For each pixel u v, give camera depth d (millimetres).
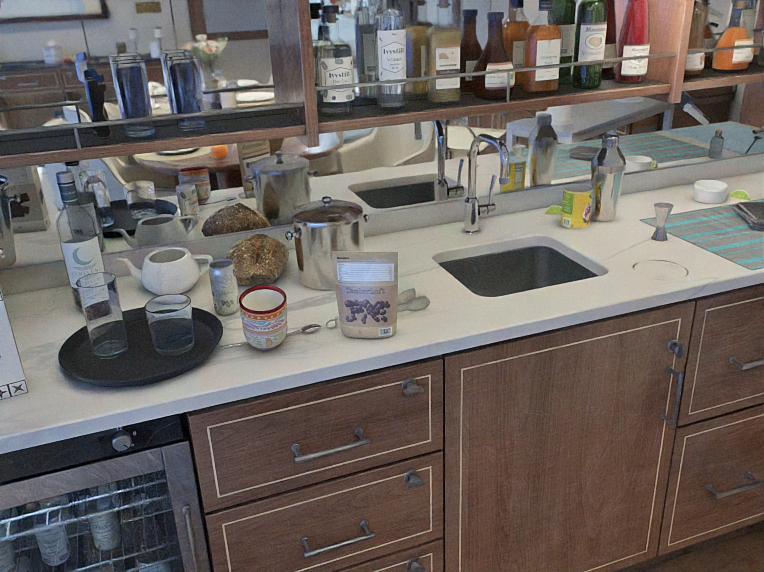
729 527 2004
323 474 1438
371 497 1505
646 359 1641
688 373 1709
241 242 1682
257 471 1379
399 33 1655
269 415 1341
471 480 1589
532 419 1585
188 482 1333
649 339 1621
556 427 1621
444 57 1715
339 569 1559
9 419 1200
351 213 1581
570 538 1783
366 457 1460
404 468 1507
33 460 1215
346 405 1395
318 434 1397
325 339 1412
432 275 1677
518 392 1541
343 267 1367
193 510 1360
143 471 1292
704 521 1952
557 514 1732
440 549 1635
